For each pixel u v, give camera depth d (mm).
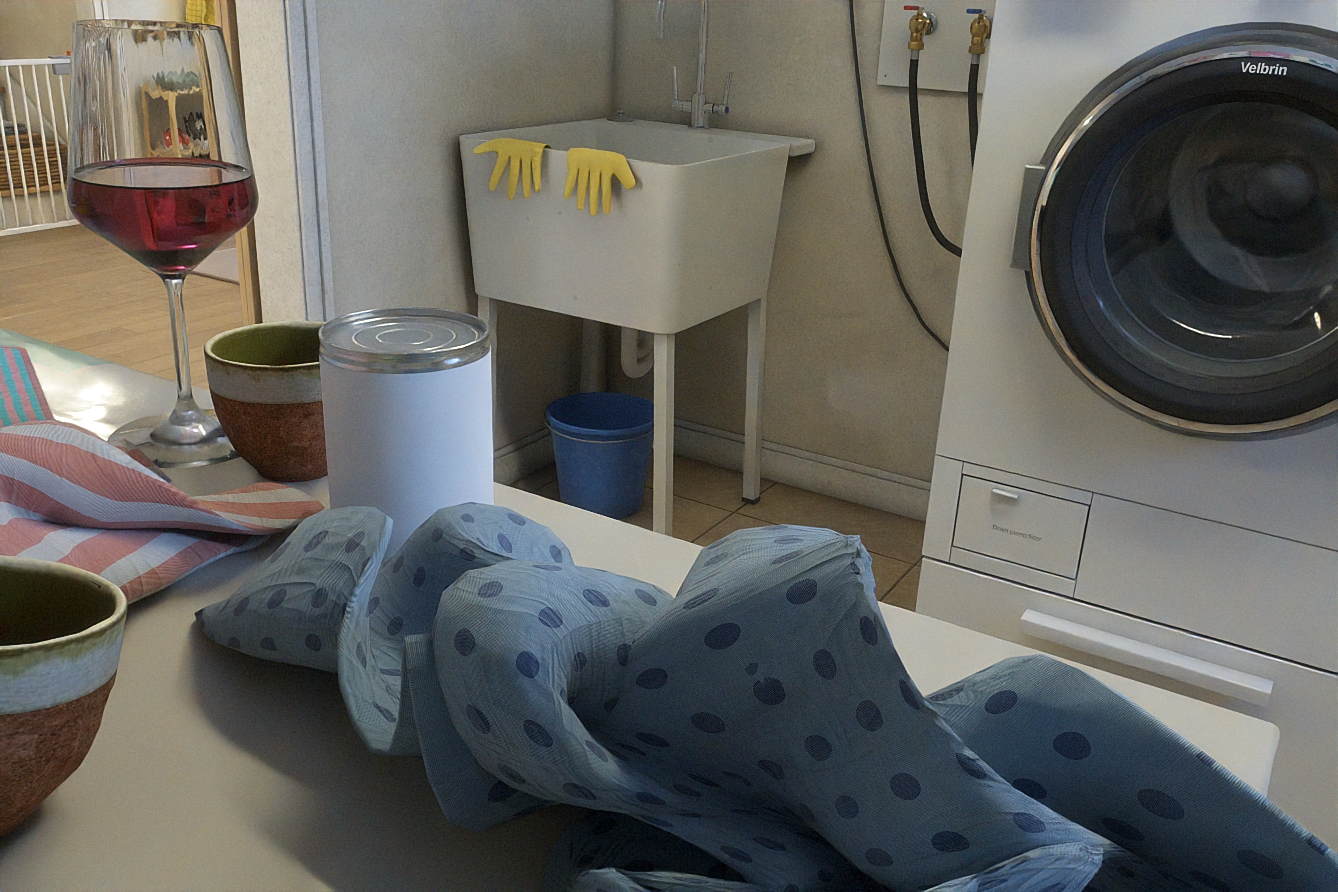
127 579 500
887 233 2673
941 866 287
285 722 450
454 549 459
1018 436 1708
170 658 488
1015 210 1617
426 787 417
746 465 2852
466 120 2516
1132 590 1685
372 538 443
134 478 515
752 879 322
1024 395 1685
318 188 2193
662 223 2265
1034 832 278
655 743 369
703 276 2400
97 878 370
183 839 388
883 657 303
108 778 415
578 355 3082
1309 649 1580
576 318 3036
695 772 371
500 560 446
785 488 2975
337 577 438
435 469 545
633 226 2303
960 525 1798
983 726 340
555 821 404
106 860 377
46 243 5141
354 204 2298
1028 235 1588
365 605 417
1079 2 1499
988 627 1822
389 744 382
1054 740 327
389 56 2289
